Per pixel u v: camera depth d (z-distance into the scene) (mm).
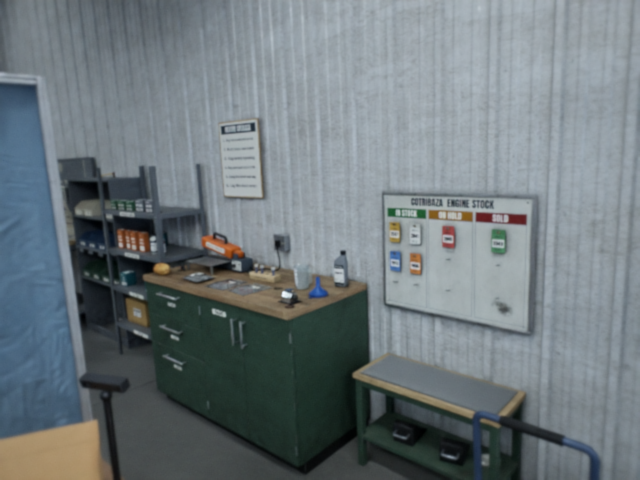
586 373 2046
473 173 2232
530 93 2019
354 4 2518
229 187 3403
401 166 2488
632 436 1967
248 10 3013
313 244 2992
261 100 3095
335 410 2615
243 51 3122
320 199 2875
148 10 3770
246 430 2674
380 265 2670
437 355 2504
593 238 1947
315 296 2493
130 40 4001
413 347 2620
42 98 1195
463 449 2222
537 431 1404
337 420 2637
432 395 2199
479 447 1560
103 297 4902
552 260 2049
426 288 2460
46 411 1298
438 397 2179
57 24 4829
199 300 2778
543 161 2028
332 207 2836
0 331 1198
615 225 1891
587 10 1833
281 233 3162
